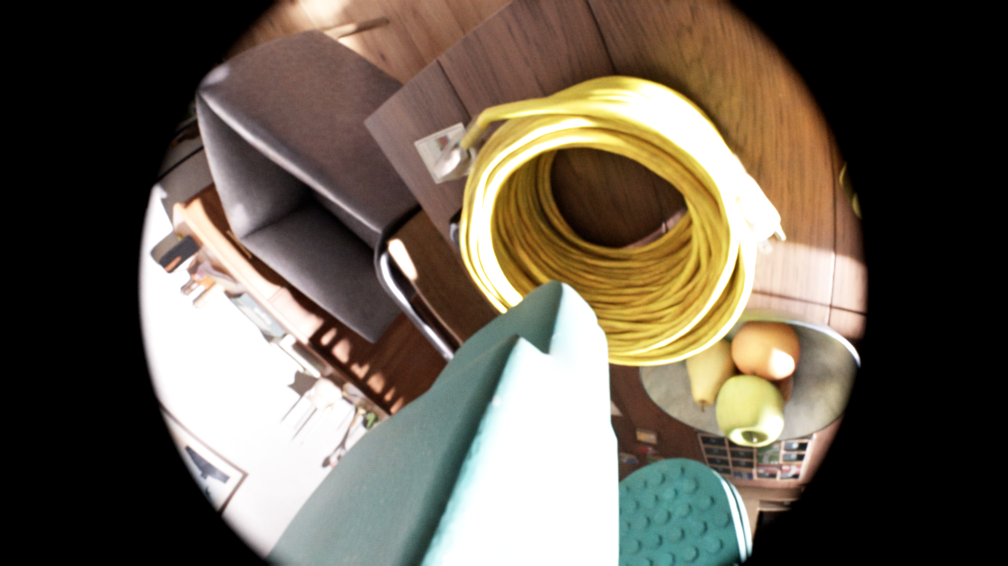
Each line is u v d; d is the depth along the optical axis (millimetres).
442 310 646
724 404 337
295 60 715
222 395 1410
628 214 366
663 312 291
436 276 636
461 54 319
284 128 618
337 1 1023
